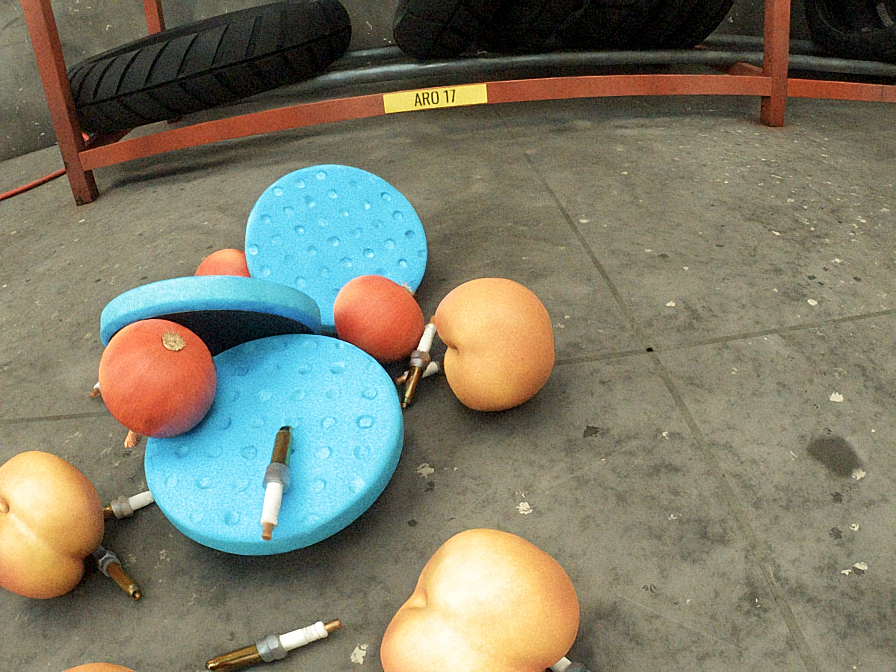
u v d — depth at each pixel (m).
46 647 0.282
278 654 0.279
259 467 0.339
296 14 0.935
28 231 0.890
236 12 1.273
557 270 0.599
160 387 0.321
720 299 0.532
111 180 1.053
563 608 0.233
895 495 0.319
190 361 0.339
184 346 0.342
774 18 0.874
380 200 0.571
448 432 0.425
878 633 0.248
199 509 0.318
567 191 0.765
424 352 0.461
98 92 0.860
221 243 0.730
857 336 0.463
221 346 0.435
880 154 0.867
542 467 0.389
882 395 0.398
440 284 0.595
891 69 1.063
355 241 0.548
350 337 0.460
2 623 0.294
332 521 0.317
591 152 0.888
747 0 1.441
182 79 0.858
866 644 0.245
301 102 1.371
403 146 0.981
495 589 0.227
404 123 1.103
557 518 0.353
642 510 0.350
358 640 0.295
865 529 0.304
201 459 0.345
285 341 0.419
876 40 1.041
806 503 0.331
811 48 1.281
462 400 0.416
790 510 0.330
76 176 0.923
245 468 0.339
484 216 0.719
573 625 0.235
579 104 1.136
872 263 0.564
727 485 0.355
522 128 1.016
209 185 0.929
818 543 0.305
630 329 0.506
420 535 0.352
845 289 0.526
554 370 0.471
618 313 0.528
